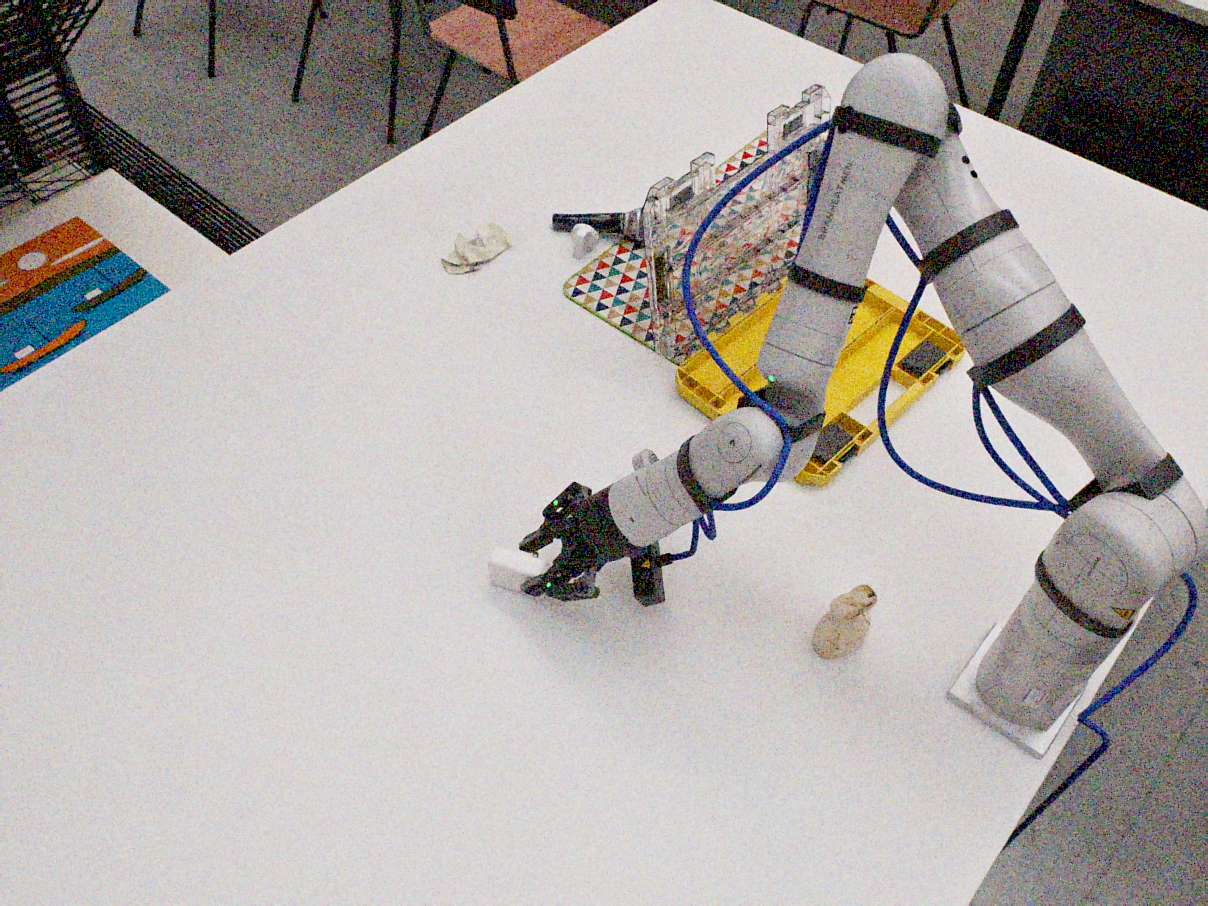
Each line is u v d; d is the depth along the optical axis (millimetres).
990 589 1178
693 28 1940
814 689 1096
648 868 978
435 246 1536
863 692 1095
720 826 1004
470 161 1669
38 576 1167
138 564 1179
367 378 1366
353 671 1100
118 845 983
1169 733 2003
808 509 1244
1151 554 811
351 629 1132
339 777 1028
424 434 1308
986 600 1169
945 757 1051
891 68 835
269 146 3148
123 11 3632
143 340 1403
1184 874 1836
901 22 2805
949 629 1144
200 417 1319
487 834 995
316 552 1194
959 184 894
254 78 3381
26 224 1977
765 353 921
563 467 1278
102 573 1171
